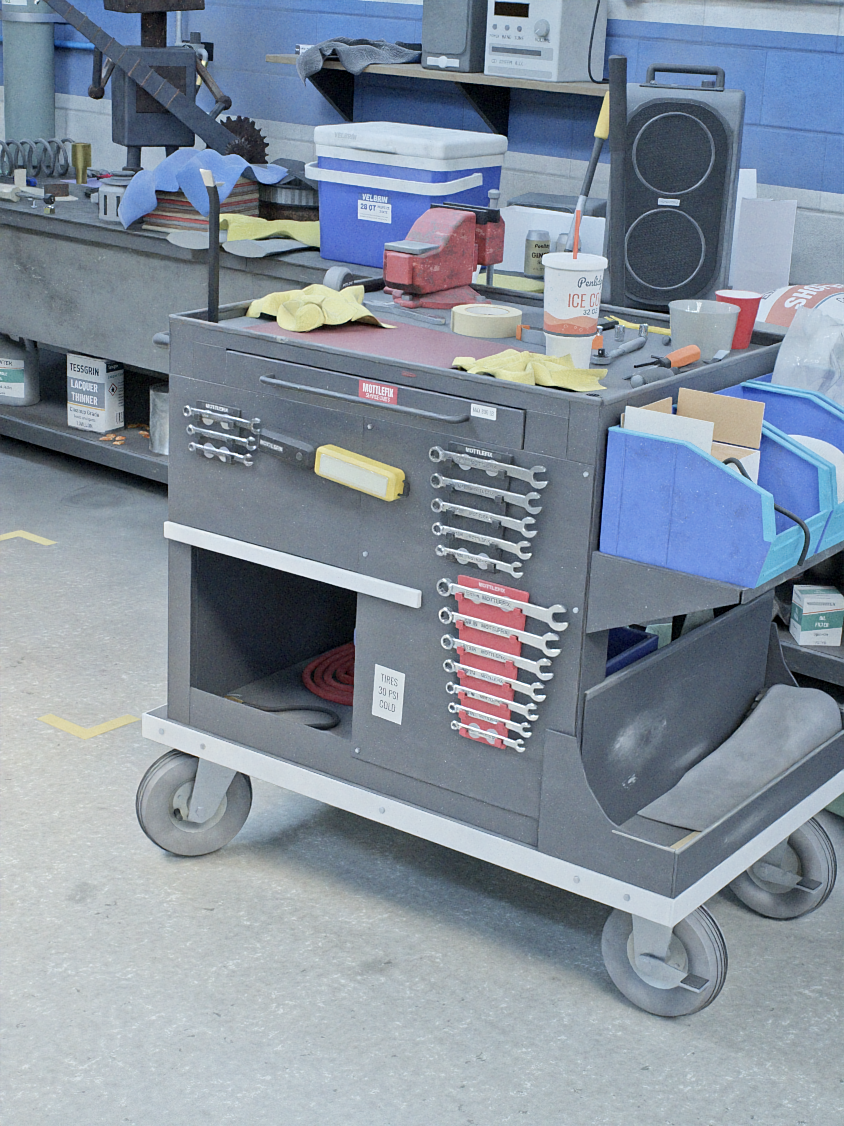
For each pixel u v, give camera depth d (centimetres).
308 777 326.4
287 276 511.6
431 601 303.1
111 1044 295.1
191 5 568.5
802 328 421.0
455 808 310.4
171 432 328.0
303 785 327.5
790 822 321.0
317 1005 308.6
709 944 300.6
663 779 321.5
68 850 356.3
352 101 599.8
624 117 408.7
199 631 347.1
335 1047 297.2
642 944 304.4
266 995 310.8
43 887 342.2
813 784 326.4
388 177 495.0
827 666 437.9
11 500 570.7
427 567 302.0
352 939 329.5
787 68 503.0
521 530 288.1
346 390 303.3
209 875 349.5
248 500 321.1
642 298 457.1
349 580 310.5
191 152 553.0
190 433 323.5
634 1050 300.3
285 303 330.5
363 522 307.5
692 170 450.4
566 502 283.8
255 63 623.6
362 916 337.4
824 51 495.3
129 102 573.4
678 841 306.3
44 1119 275.7
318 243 528.3
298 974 317.6
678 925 301.3
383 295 364.1
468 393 290.1
